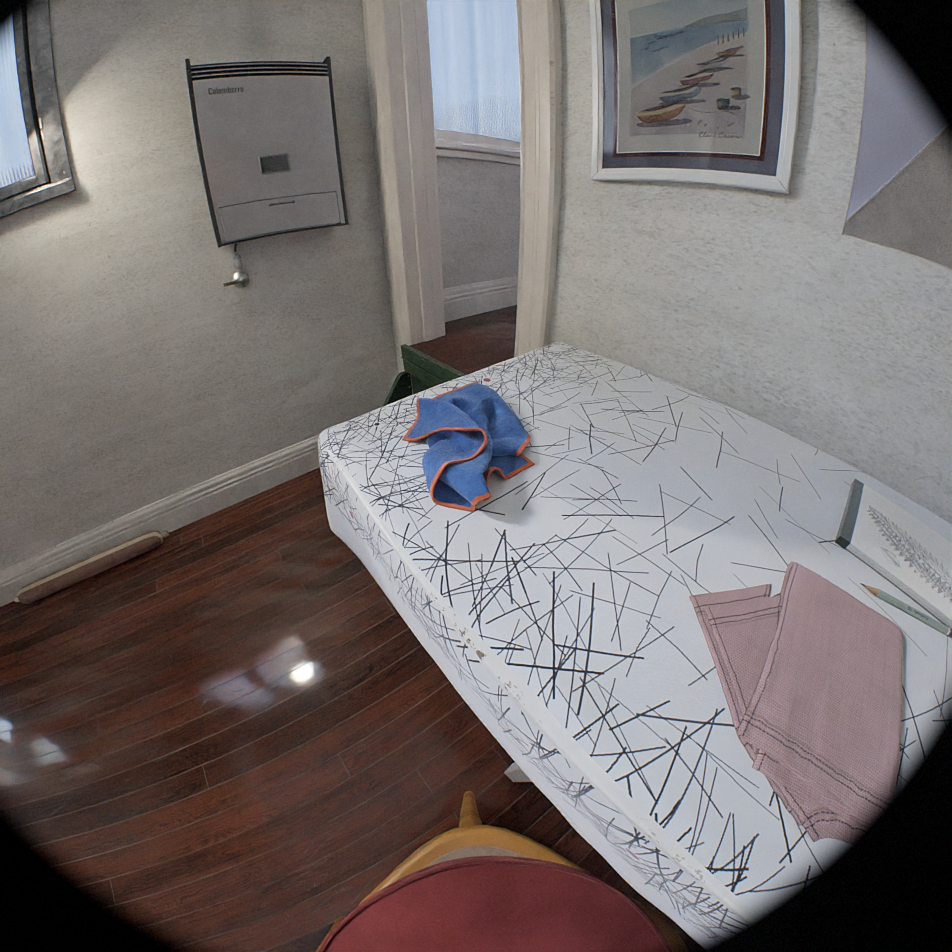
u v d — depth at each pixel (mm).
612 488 331
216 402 1182
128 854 308
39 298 661
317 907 319
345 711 715
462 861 220
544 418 450
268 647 857
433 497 329
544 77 481
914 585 145
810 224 294
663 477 336
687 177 398
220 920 250
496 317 1678
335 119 878
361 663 829
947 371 189
